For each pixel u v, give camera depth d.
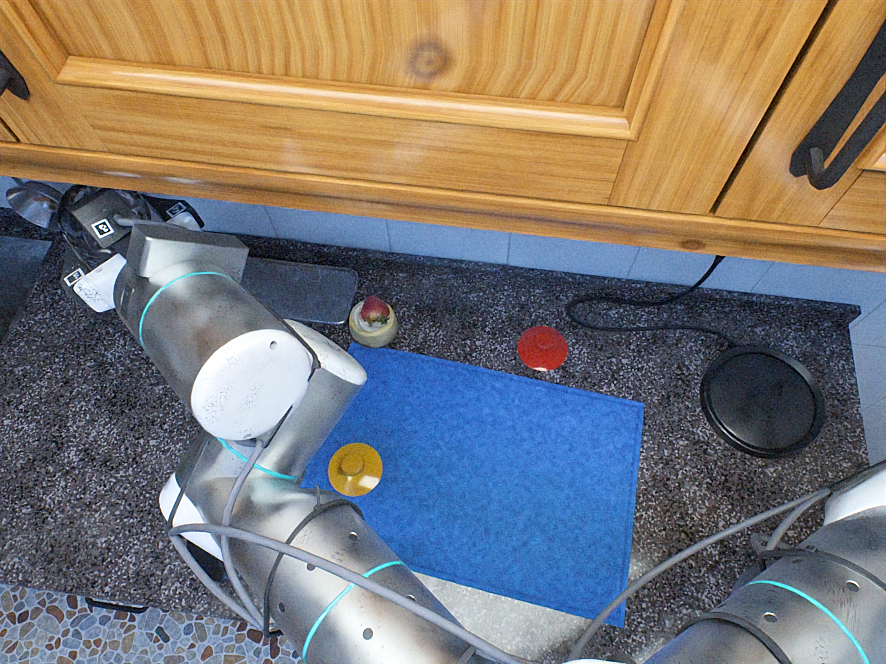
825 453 0.965
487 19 0.306
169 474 0.965
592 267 1.055
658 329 1.058
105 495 0.953
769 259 0.441
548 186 0.398
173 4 0.325
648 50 0.311
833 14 0.276
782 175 0.362
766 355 1.023
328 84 0.363
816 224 0.394
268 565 0.503
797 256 0.434
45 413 1.012
